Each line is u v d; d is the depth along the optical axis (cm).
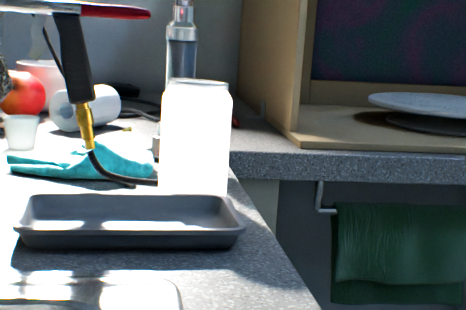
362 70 143.6
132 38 152.8
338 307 172.7
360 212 105.3
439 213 107.2
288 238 167.3
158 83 155.5
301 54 105.4
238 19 155.1
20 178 75.1
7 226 59.4
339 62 142.6
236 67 157.2
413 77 145.4
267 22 126.4
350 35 141.8
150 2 151.8
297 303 47.4
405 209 106.4
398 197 169.1
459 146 104.5
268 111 123.0
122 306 44.7
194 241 55.6
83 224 60.3
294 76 106.0
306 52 139.4
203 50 155.4
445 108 114.7
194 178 66.0
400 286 112.1
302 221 166.9
